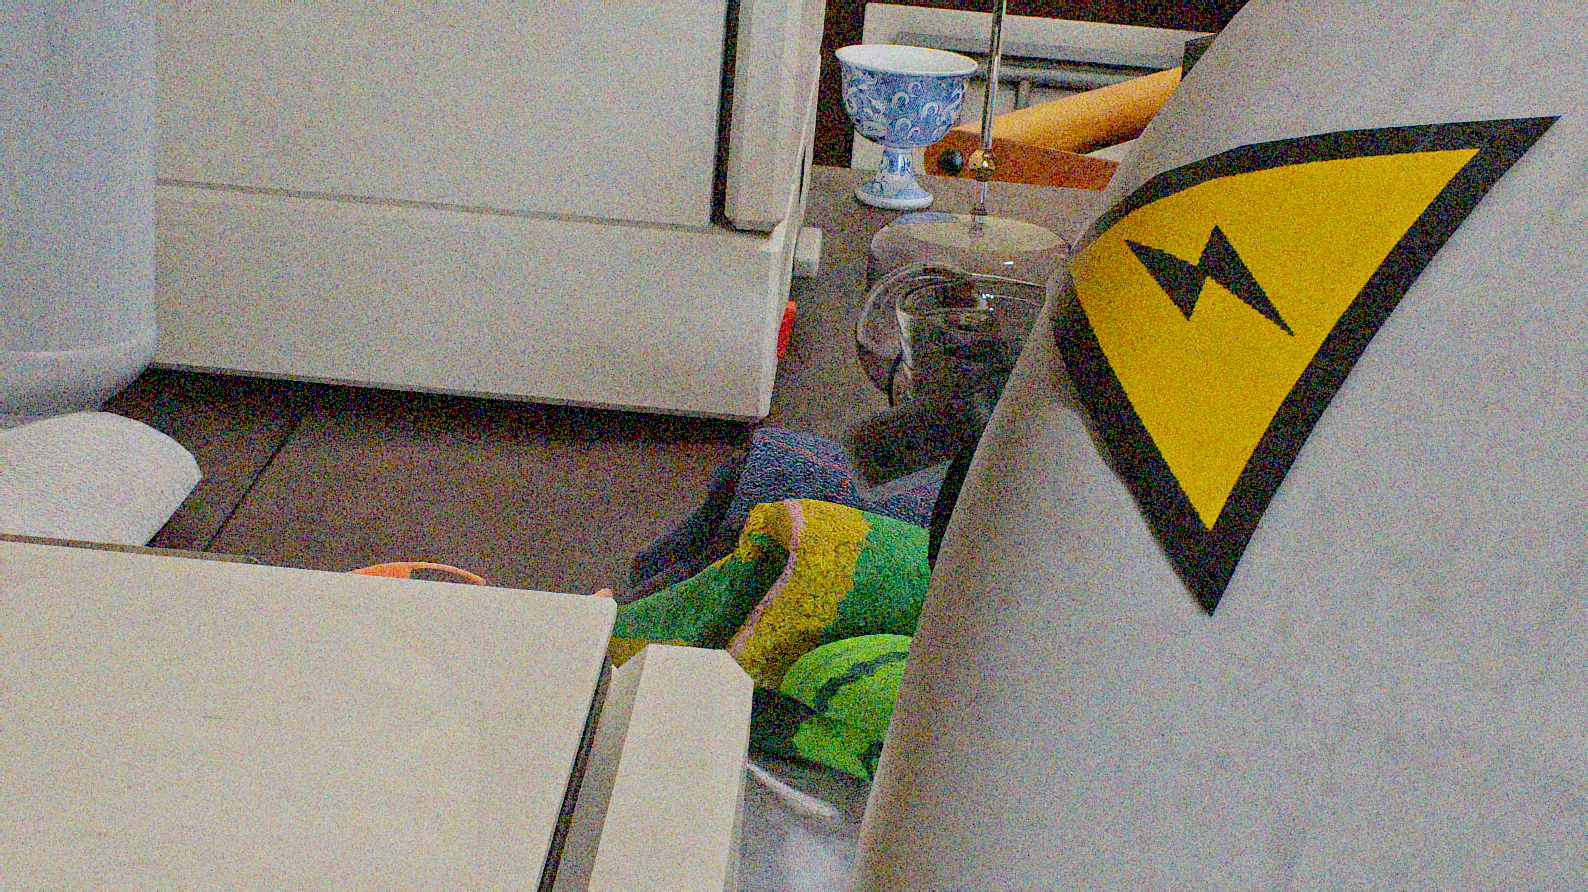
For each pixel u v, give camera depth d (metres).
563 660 0.489
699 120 1.057
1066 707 0.087
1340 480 0.084
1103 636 0.086
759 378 1.089
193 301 1.090
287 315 1.090
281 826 0.396
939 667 0.093
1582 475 0.080
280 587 0.511
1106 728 0.085
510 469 1.045
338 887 0.383
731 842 0.490
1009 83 3.912
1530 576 0.080
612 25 1.048
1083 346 0.092
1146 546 0.087
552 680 0.480
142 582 0.482
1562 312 0.083
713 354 1.087
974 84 3.913
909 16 3.907
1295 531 0.084
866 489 0.713
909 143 1.494
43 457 0.911
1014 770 0.087
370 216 1.076
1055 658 0.087
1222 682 0.083
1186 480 0.086
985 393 0.667
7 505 0.867
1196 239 0.091
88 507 0.886
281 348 1.095
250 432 1.062
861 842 0.098
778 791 0.703
